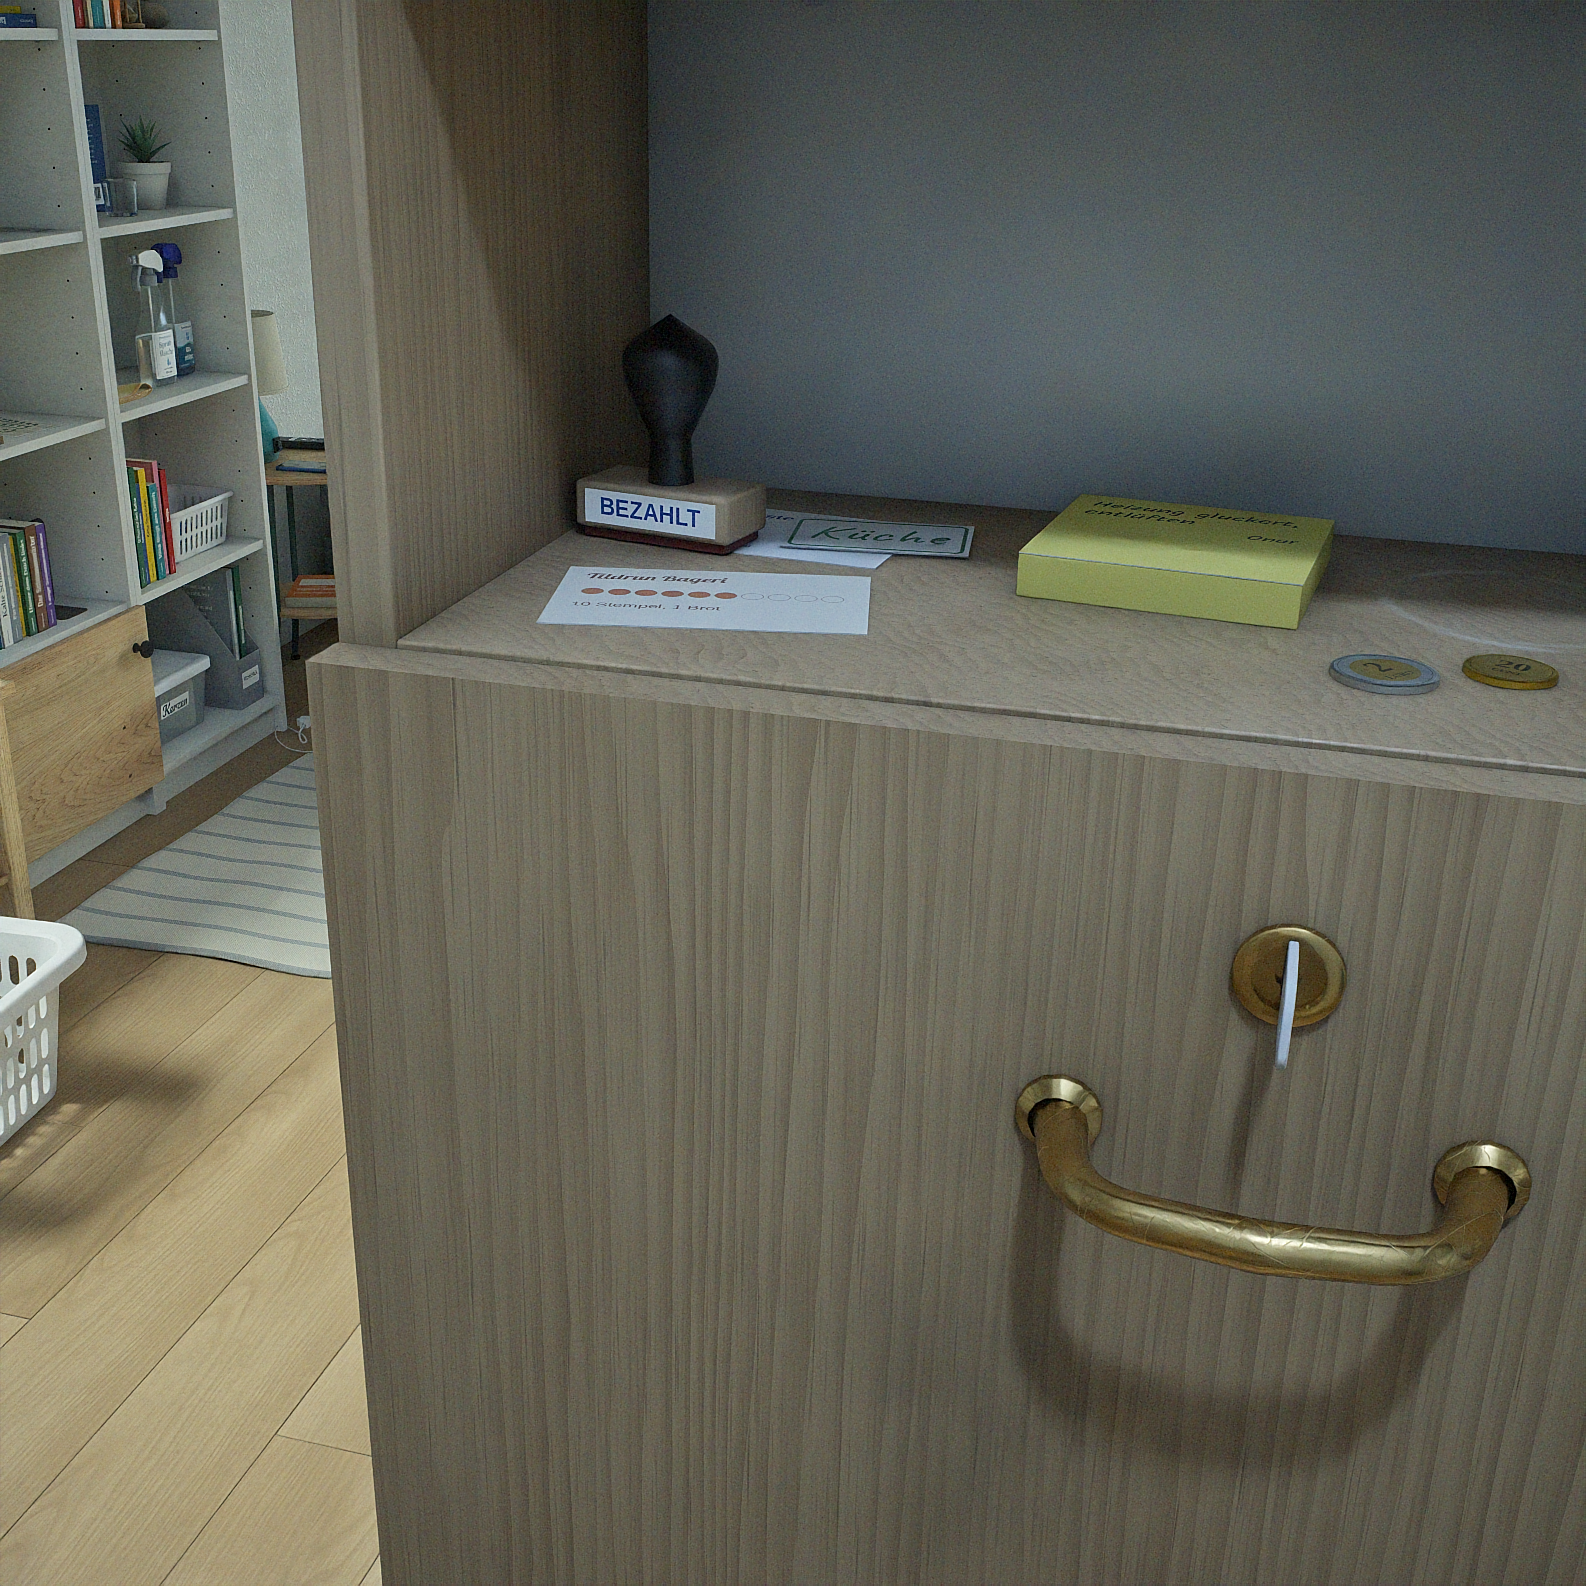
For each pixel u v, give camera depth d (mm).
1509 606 512
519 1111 488
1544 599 519
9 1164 2570
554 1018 474
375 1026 490
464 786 456
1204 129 552
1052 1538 492
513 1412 527
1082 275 576
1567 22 517
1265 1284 447
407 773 459
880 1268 475
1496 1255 427
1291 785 400
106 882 3410
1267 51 540
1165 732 420
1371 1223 433
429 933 475
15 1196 2501
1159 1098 436
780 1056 460
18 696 3217
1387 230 548
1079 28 551
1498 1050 409
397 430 453
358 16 412
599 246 567
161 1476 2027
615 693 437
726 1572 528
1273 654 468
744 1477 513
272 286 4483
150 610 3983
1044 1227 457
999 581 526
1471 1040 410
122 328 3869
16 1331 2245
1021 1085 445
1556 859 390
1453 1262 390
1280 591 486
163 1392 2150
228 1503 1991
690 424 544
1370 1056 418
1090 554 507
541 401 538
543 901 462
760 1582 526
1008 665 456
